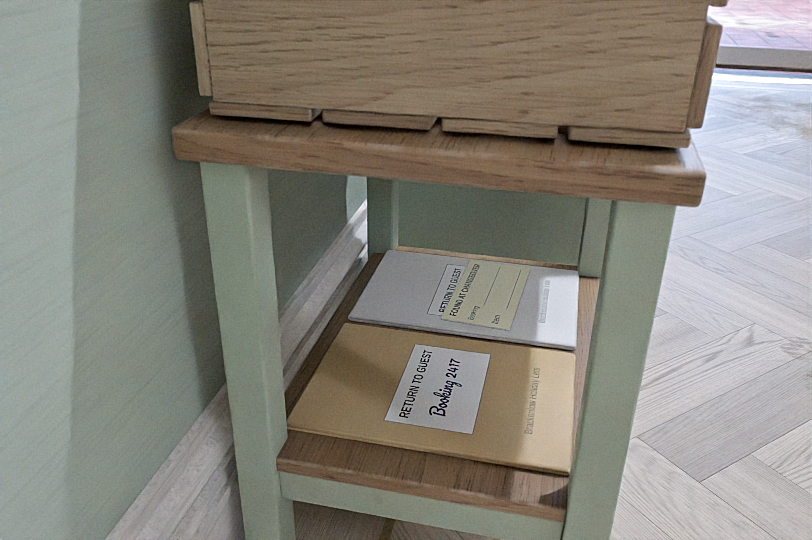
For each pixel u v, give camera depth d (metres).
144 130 0.466
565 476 0.569
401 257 0.896
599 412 0.487
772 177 1.695
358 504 0.587
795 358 1.018
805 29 3.738
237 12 0.423
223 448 0.597
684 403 0.923
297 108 0.444
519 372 0.680
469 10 0.396
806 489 0.790
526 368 0.686
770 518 0.752
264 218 0.504
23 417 0.386
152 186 0.482
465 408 0.631
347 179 0.922
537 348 0.732
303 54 0.426
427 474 0.569
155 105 0.475
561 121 0.413
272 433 0.569
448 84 0.417
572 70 0.399
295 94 0.438
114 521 0.484
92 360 0.440
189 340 0.558
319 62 0.426
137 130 0.458
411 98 0.425
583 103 0.406
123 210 0.453
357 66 0.423
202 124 0.454
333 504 0.594
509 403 0.638
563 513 0.540
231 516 0.633
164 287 0.512
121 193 0.449
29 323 0.382
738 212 1.499
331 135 0.437
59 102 0.385
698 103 0.394
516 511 0.549
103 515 0.471
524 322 0.761
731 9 4.415
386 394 0.647
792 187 1.637
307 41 0.422
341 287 0.891
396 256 0.898
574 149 0.418
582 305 0.811
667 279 1.227
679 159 0.404
